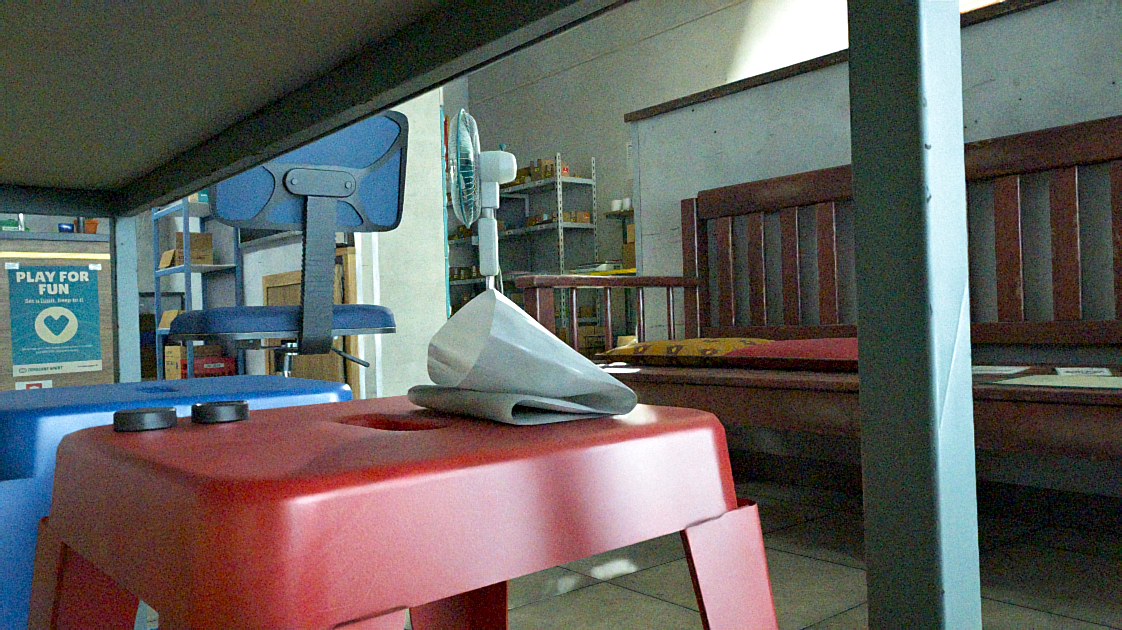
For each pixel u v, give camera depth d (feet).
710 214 8.513
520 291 25.648
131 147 3.313
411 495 1.022
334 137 5.351
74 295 11.194
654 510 1.288
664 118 9.323
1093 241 6.138
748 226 8.210
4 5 1.859
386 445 1.215
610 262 20.242
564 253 24.016
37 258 10.946
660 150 9.379
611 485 1.237
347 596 0.954
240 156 2.944
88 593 1.607
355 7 1.924
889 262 1.086
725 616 1.365
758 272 8.130
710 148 8.832
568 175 22.724
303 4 1.897
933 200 1.055
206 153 3.223
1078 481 6.248
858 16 1.113
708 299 8.739
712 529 1.370
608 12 1.969
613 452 1.247
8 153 3.359
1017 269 6.329
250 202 5.182
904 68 1.066
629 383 6.533
